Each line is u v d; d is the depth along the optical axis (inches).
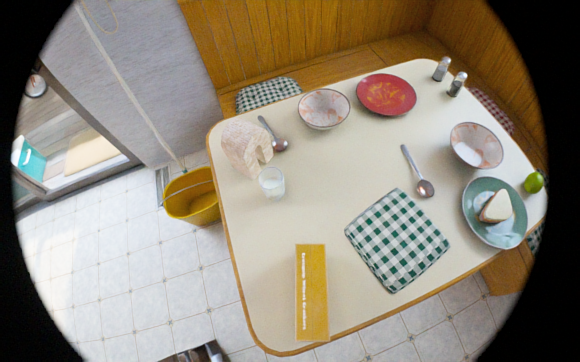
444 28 48.76
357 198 23.77
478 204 21.52
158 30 37.71
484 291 41.32
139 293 49.25
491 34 37.83
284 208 24.15
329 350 40.75
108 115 47.51
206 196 58.86
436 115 27.58
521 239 18.81
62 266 53.88
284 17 42.66
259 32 43.68
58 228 59.52
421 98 29.10
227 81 50.54
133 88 44.82
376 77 30.86
